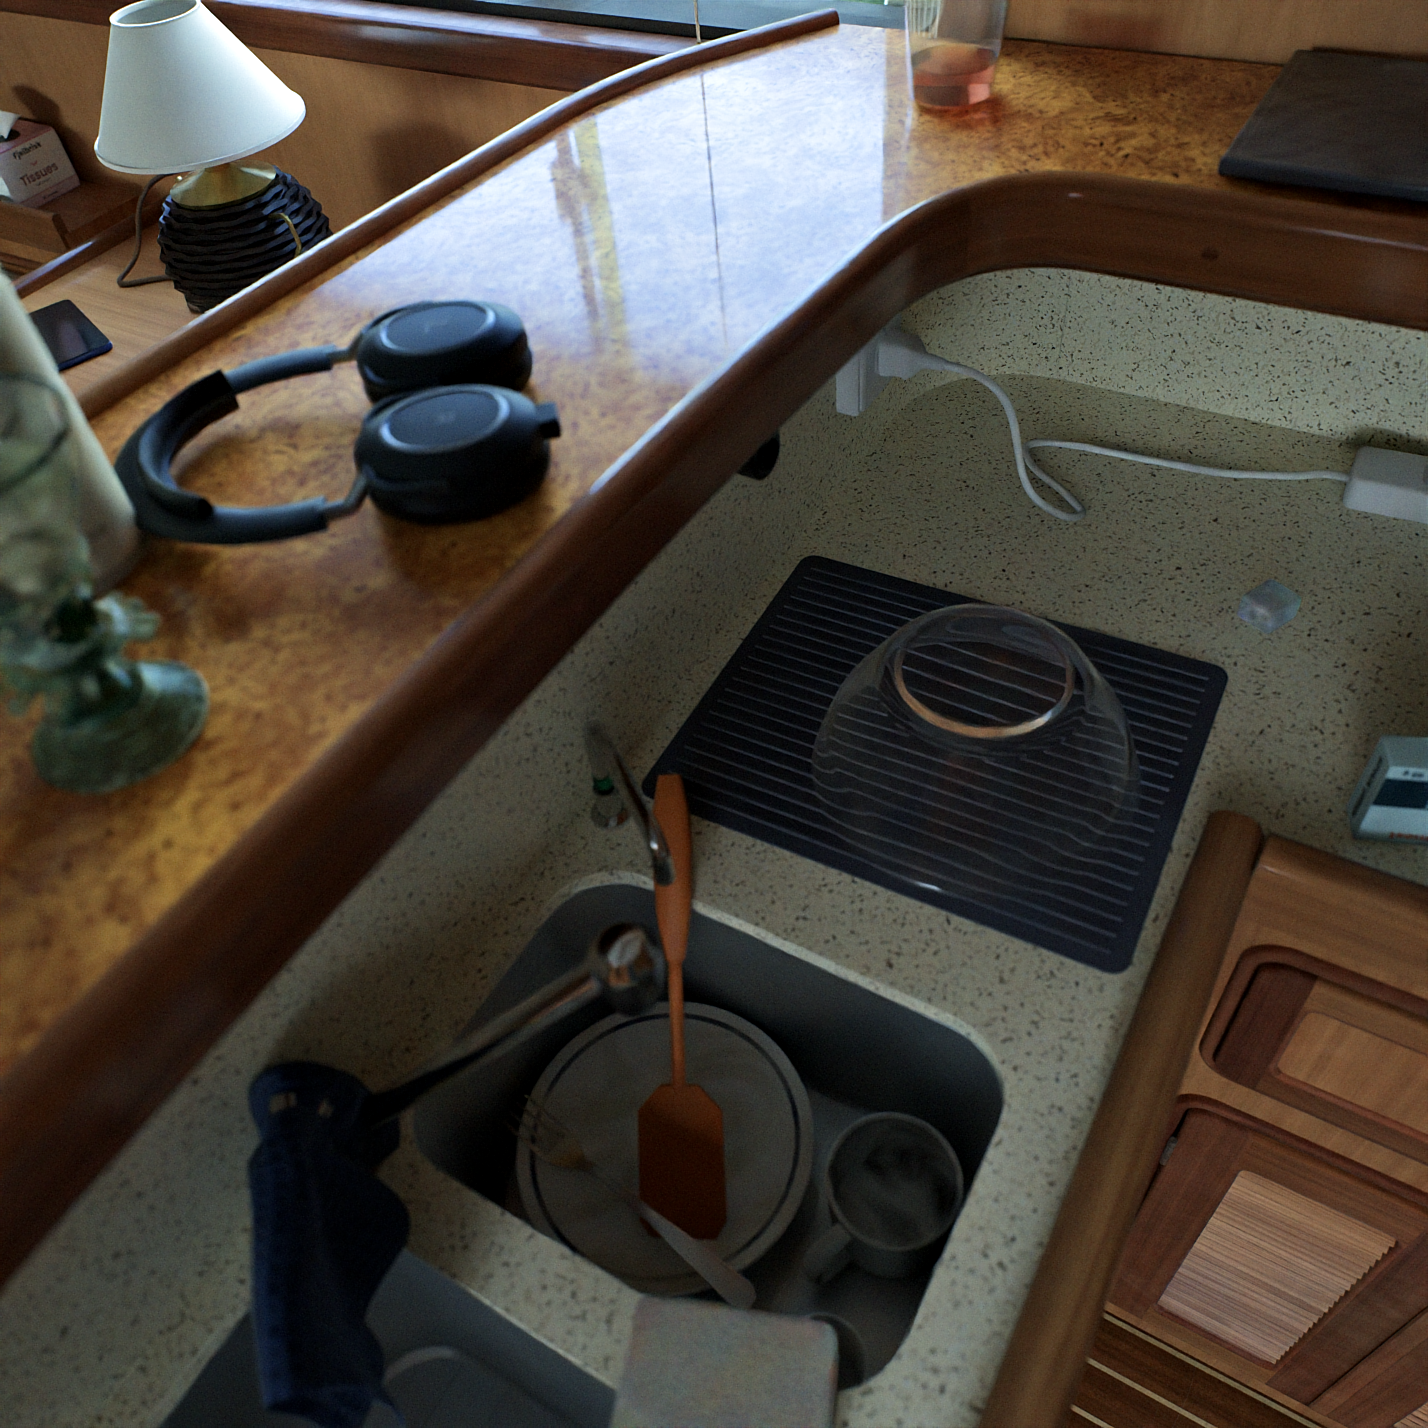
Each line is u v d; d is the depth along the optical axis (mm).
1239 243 689
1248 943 770
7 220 1578
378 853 466
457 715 482
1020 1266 572
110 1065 378
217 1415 605
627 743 814
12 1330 497
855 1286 720
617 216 756
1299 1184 917
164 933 396
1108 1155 580
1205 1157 962
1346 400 962
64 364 1308
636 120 860
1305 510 930
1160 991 638
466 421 543
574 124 865
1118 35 873
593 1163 728
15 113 1640
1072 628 861
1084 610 875
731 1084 771
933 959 689
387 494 525
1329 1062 801
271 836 422
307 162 1407
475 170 813
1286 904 696
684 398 592
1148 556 909
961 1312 561
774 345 620
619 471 552
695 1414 513
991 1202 594
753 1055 778
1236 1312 1146
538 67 1132
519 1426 706
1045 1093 630
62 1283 513
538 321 673
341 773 440
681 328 655
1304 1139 889
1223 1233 1048
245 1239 613
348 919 605
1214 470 964
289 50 1285
